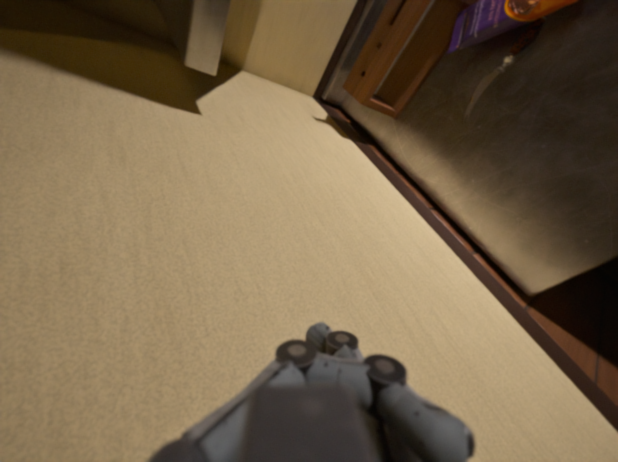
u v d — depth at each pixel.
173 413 0.117
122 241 0.160
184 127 0.278
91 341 0.120
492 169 0.410
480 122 0.418
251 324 0.163
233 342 0.150
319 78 0.602
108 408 0.108
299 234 0.247
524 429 0.212
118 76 0.285
